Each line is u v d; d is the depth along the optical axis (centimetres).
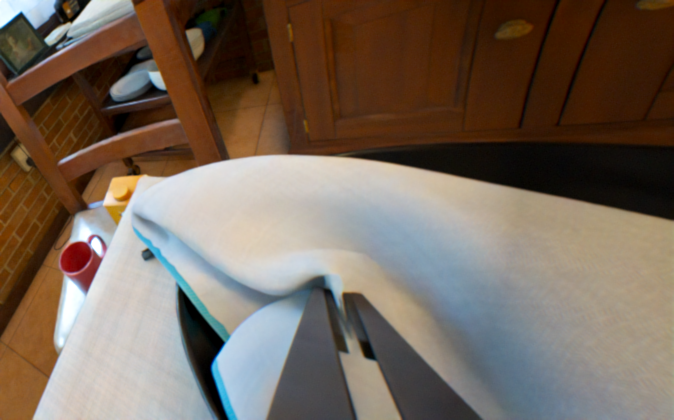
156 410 20.8
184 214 16.0
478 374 9.4
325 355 7.9
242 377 12.1
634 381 7.3
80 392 23.8
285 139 122.3
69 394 24.0
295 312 12.3
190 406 20.1
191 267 17.5
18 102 74.1
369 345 8.7
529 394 8.3
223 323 16.1
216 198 15.1
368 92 87.6
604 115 75.9
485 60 75.3
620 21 67.1
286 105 99.2
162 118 178.6
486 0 69.5
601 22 67.7
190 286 16.9
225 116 150.5
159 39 58.0
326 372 7.4
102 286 29.1
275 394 6.8
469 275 8.9
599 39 69.1
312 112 97.3
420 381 7.2
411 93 84.2
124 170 161.9
